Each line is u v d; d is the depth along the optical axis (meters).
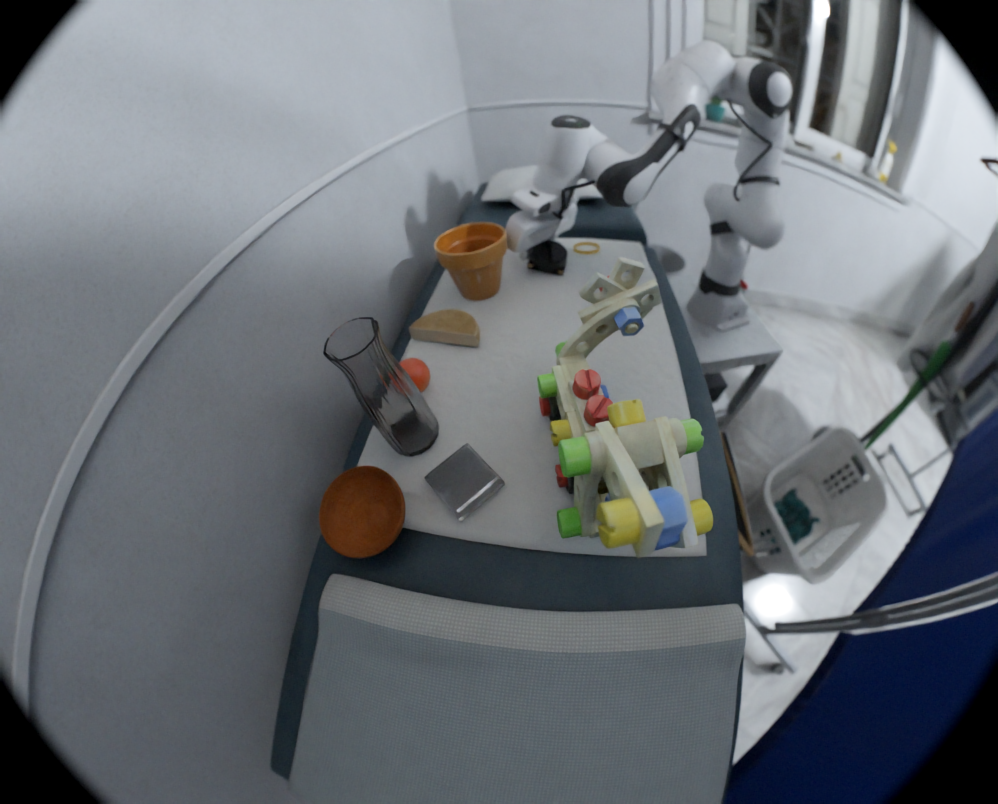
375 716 0.230
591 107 0.982
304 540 0.426
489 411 0.487
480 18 0.718
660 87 0.365
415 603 0.307
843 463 0.747
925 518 0.335
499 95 0.997
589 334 0.383
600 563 0.338
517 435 0.457
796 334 1.361
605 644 0.260
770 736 0.229
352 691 0.248
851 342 1.267
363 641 0.283
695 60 0.305
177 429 0.232
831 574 0.496
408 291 0.775
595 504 0.299
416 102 0.650
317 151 0.379
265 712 0.251
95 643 0.083
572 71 0.868
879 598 0.284
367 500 0.405
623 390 0.479
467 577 0.347
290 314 0.398
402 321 0.757
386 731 0.219
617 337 0.547
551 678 0.249
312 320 0.447
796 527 0.760
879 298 1.163
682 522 0.166
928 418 0.830
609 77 0.858
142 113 0.111
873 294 1.167
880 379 1.073
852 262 1.095
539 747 0.202
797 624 0.471
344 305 0.525
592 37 0.731
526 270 0.707
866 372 1.123
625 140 1.069
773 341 0.745
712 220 0.642
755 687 0.530
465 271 0.575
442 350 0.578
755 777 0.166
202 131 0.187
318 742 0.200
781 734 0.215
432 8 0.574
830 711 0.173
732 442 1.070
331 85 0.353
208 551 0.252
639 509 0.171
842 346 1.261
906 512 0.644
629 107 0.944
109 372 0.154
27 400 0.073
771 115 0.332
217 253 0.261
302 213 0.385
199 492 0.254
